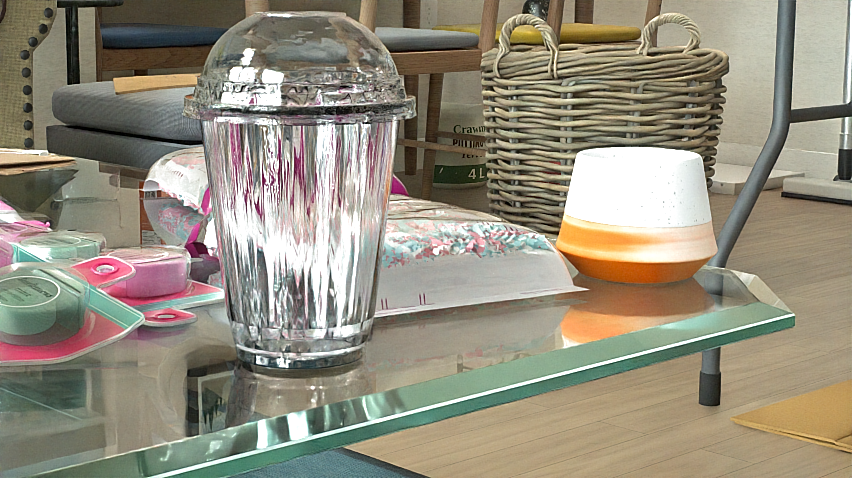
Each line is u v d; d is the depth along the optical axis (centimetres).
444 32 345.4
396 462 196.5
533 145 310.2
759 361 247.9
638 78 301.9
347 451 196.8
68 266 78.0
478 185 435.0
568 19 506.2
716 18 465.9
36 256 78.8
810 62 445.0
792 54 225.0
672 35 477.8
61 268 77.7
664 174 86.4
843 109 236.6
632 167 86.4
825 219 385.9
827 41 440.4
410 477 187.1
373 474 188.1
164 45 340.7
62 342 70.9
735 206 222.8
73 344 70.8
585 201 87.8
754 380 236.5
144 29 342.5
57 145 246.1
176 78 243.2
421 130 471.3
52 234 100.8
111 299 75.0
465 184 431.5
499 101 314.4
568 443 204.8
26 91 192.2
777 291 300.8
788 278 313.3
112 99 234.4
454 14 474.6
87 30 310.0
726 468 195.3
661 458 199.0
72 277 76.9
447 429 210.5
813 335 265.5
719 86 318.3
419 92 468.8
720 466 196.0
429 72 335.1
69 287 75.9
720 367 244.0
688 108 307.0
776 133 226.2
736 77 463.2
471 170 431.6
